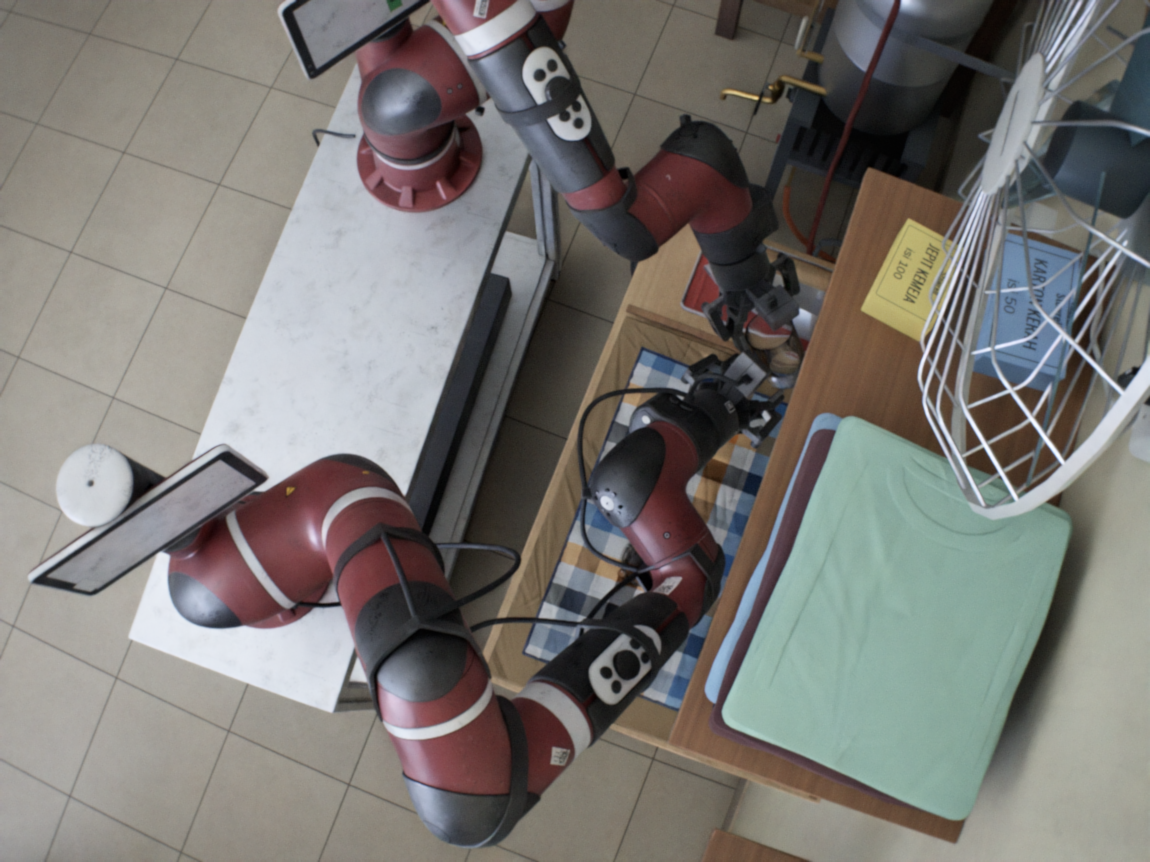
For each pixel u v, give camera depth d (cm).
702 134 122.5
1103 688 79.6
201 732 229.4
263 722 230.1
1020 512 50.3
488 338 225.4
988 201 56.7
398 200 171.3
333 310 167.9
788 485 104.6
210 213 259.0
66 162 263.0
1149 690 72.0
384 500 113.9
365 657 92.2
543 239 231.1
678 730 99.1
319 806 225.9
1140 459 88.3
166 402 247.5
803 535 91.8
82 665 232.7
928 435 105.8
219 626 123.0
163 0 274.7
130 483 99.8
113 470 99.5
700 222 128.7
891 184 112.4
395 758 228.5
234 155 262.8
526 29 106.3
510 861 223.4
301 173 261.5
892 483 92.4
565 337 251.2
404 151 157.7
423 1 135.0
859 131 225.2
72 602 236.1
